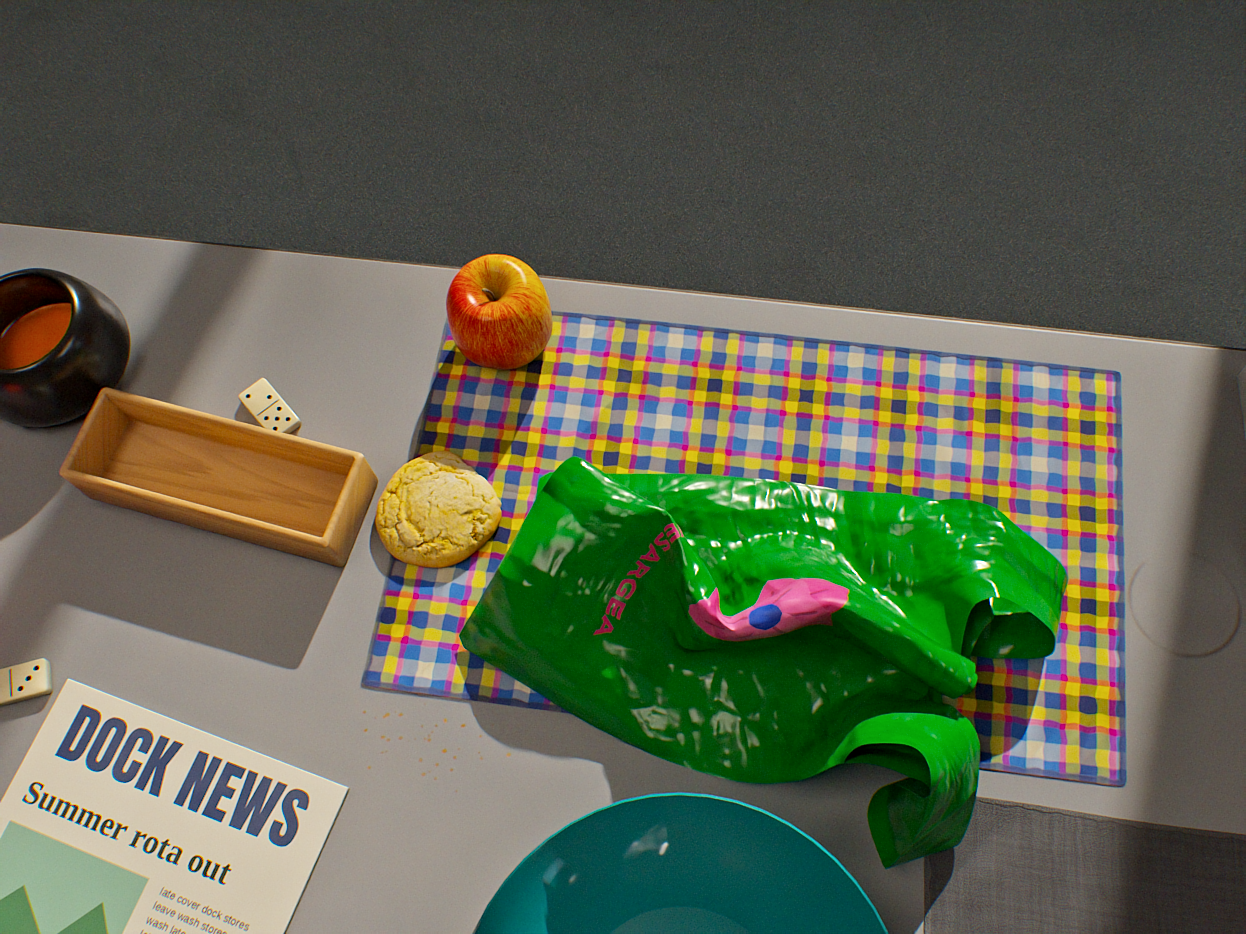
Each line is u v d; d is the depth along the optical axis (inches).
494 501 32.61
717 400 34.05
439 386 34.53
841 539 32.14
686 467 33.27
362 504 32.59
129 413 33.79
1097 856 28.84
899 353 34.44
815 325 34.94
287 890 29.08
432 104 74.86
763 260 69.53
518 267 32.94
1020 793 29.55
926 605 30.22
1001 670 30.74
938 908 28.52
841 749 28.12
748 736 30.20
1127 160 71.45
